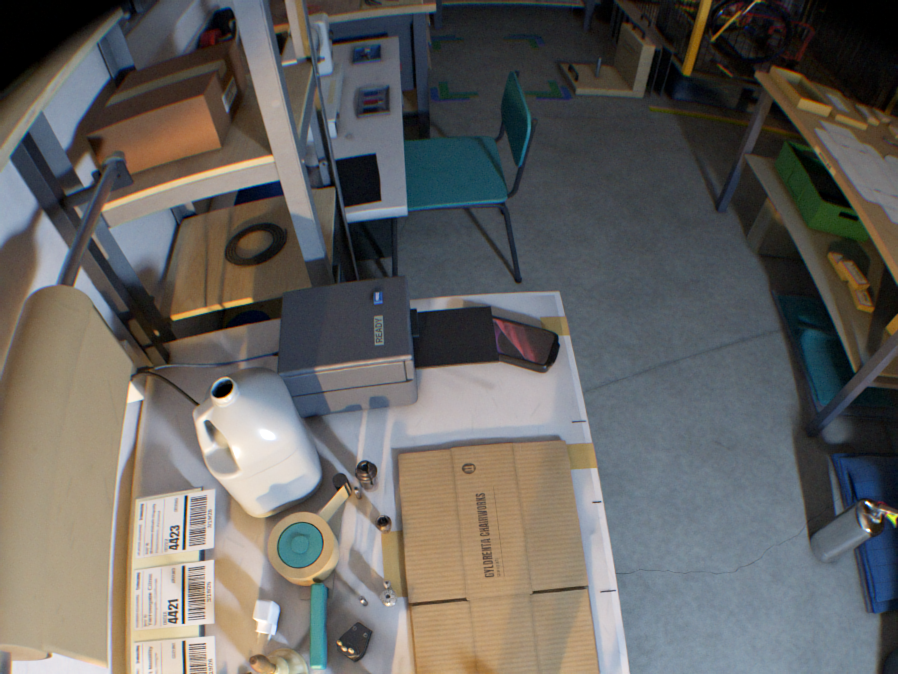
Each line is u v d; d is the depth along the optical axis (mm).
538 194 2339
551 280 2218
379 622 1003
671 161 2441
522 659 986
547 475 1055
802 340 2128
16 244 599
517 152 1600
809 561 1982
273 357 1113
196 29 1018
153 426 1080
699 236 2311
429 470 1054
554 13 2897
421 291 2195
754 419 2100
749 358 2162
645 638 1916
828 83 2485
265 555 1025
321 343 939
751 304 2228
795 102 1462
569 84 2584
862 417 2111
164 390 1098
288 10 697
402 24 1678
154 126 671
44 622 489
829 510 2027
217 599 1007
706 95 2540
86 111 672
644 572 1962
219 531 1034
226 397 763
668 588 1952
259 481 896
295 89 808
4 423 470
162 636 930
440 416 1085
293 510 1043
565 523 1037
